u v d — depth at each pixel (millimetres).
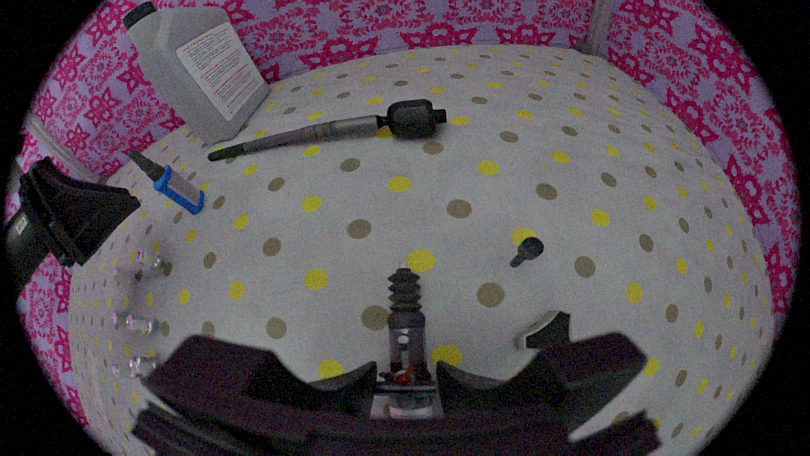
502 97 247
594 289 140
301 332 153
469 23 299
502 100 244
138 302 177
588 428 89
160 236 216
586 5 220
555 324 119
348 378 79
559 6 240
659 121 214
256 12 211
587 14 242
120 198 121
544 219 171
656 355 103
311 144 241
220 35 184
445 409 91
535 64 291
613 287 138
